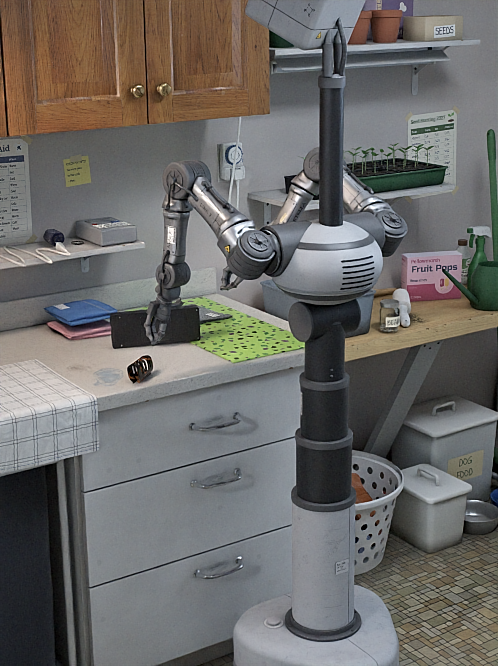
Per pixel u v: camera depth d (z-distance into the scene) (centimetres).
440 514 370.8
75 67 281.0
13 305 318.5
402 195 354.1
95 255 331.6
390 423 384.7
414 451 398.5
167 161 337.4
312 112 361.7
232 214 251.1
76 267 329.1
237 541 304.5
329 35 242.7
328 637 277.9
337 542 272.6
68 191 322.4
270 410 299.6
